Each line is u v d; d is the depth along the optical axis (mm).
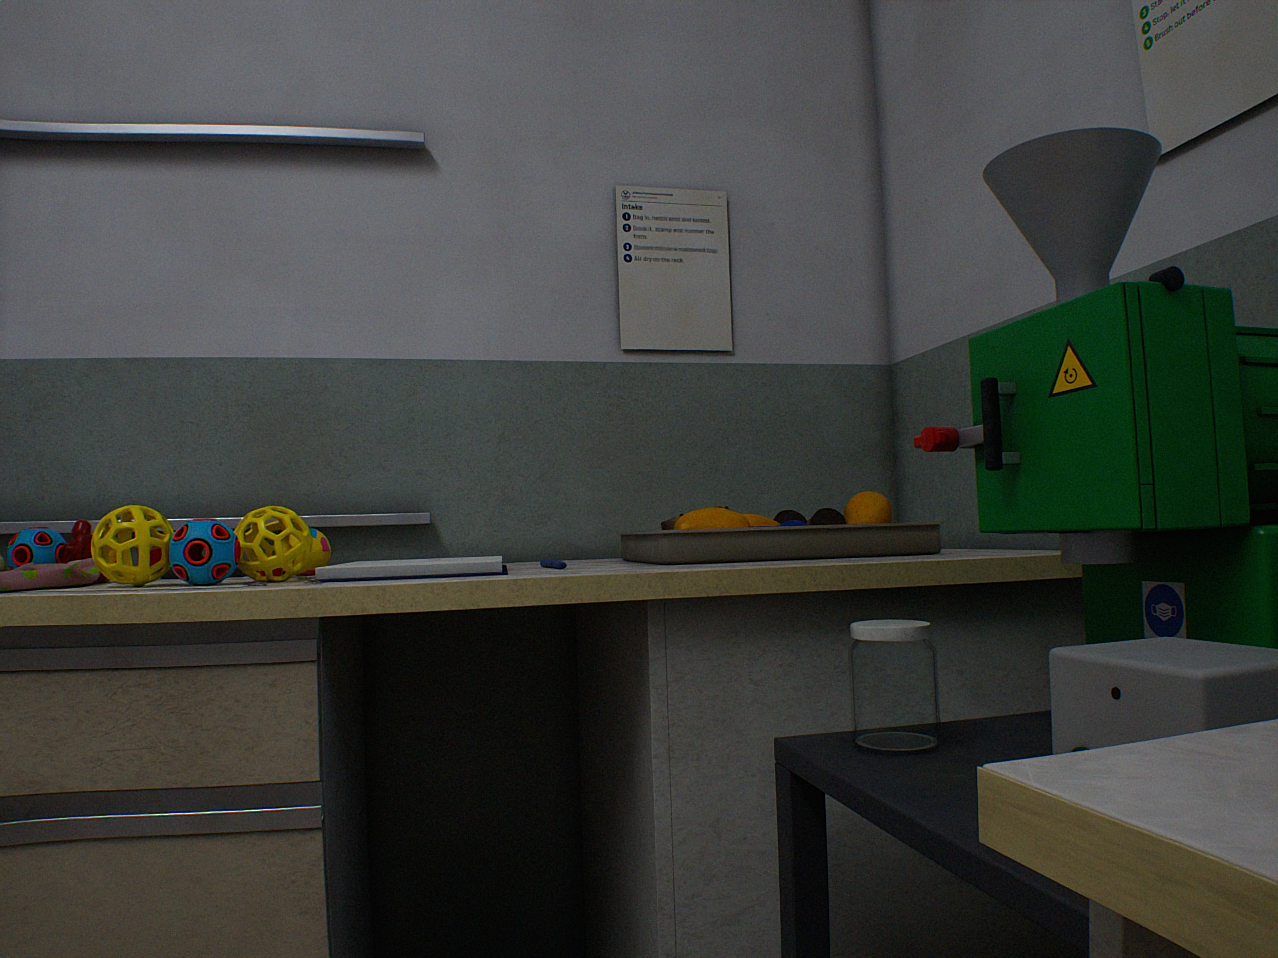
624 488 1605
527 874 1517
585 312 1612
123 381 1427
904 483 1701
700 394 1651
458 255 1568
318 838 914
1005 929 1096
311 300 1505
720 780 1026
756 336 1685
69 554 1056
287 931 899
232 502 1454
